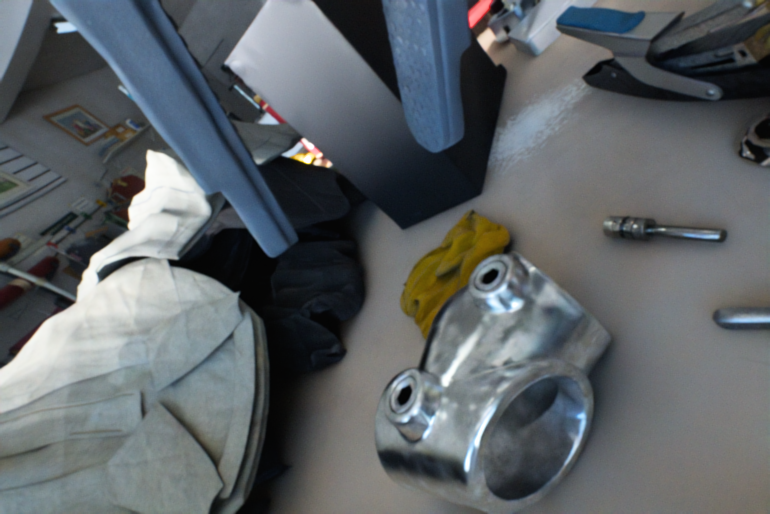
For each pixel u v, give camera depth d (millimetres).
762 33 188
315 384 389
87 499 290
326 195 490
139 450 301
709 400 164
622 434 177
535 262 277
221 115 99
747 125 226
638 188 253
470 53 454
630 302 211
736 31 219
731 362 167
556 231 281
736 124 234
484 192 381
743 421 155
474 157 392
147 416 318
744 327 169
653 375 182
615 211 255
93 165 4794
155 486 283
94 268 432
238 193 113
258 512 315
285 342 391
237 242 457
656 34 246
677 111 269
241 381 324
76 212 4337
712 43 227
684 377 174
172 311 373
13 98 4188
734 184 212
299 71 336
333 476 293
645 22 258
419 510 225
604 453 177
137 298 380
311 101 356
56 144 4621
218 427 310
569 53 429
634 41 258
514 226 317
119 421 322
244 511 324
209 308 367
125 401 327
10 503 298
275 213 124
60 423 327
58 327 388
